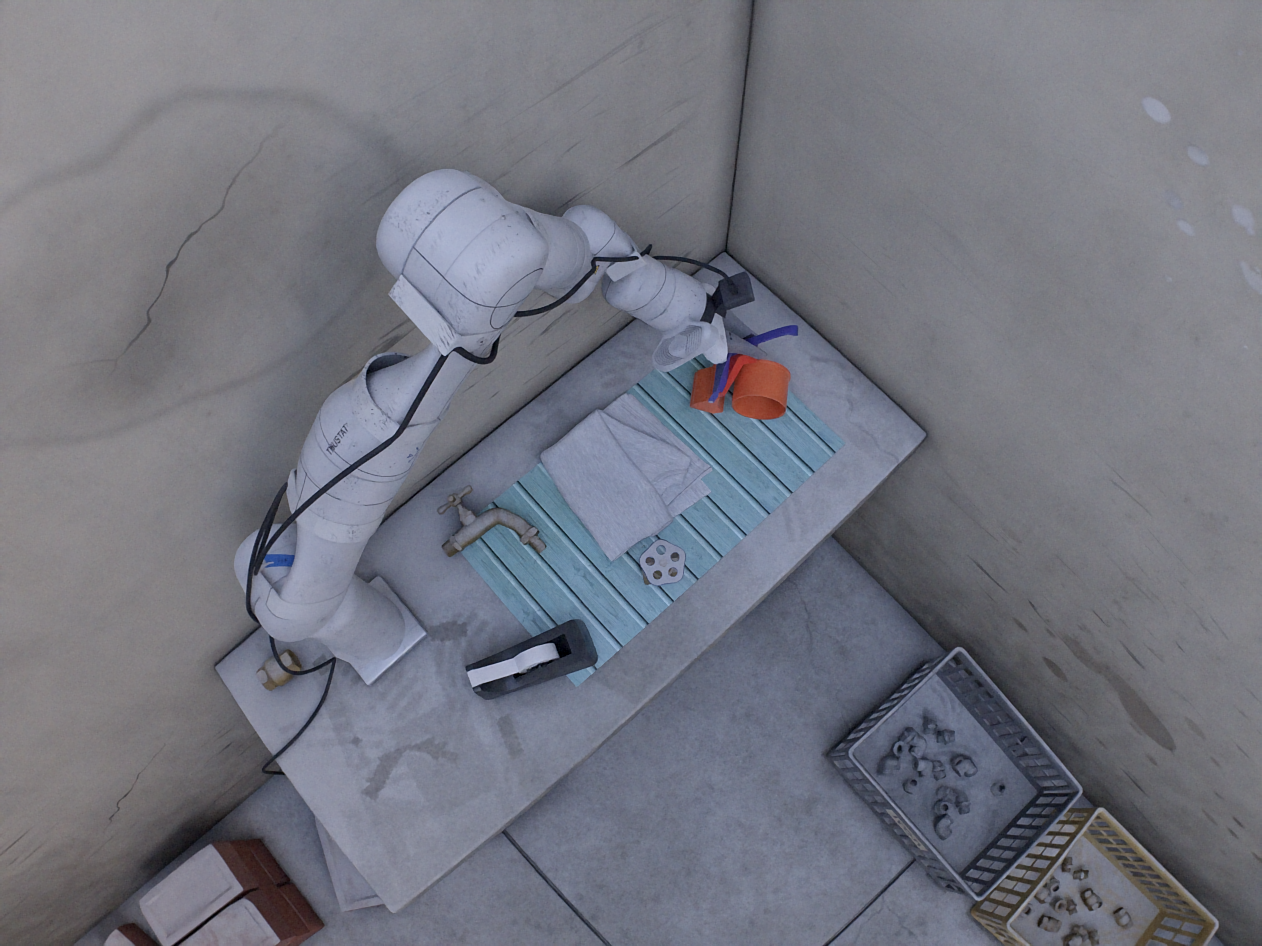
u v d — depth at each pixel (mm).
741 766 1579
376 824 978
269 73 506
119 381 602
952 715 1596
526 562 1104
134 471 688
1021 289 818
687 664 1052
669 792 1564
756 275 1263
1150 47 501
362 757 1010
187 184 523
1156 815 1281
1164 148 553
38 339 505
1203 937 1219
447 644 1065
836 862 1500
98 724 922
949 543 1332
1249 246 540
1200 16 452
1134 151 582
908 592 1604
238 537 898
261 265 640
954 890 1383
